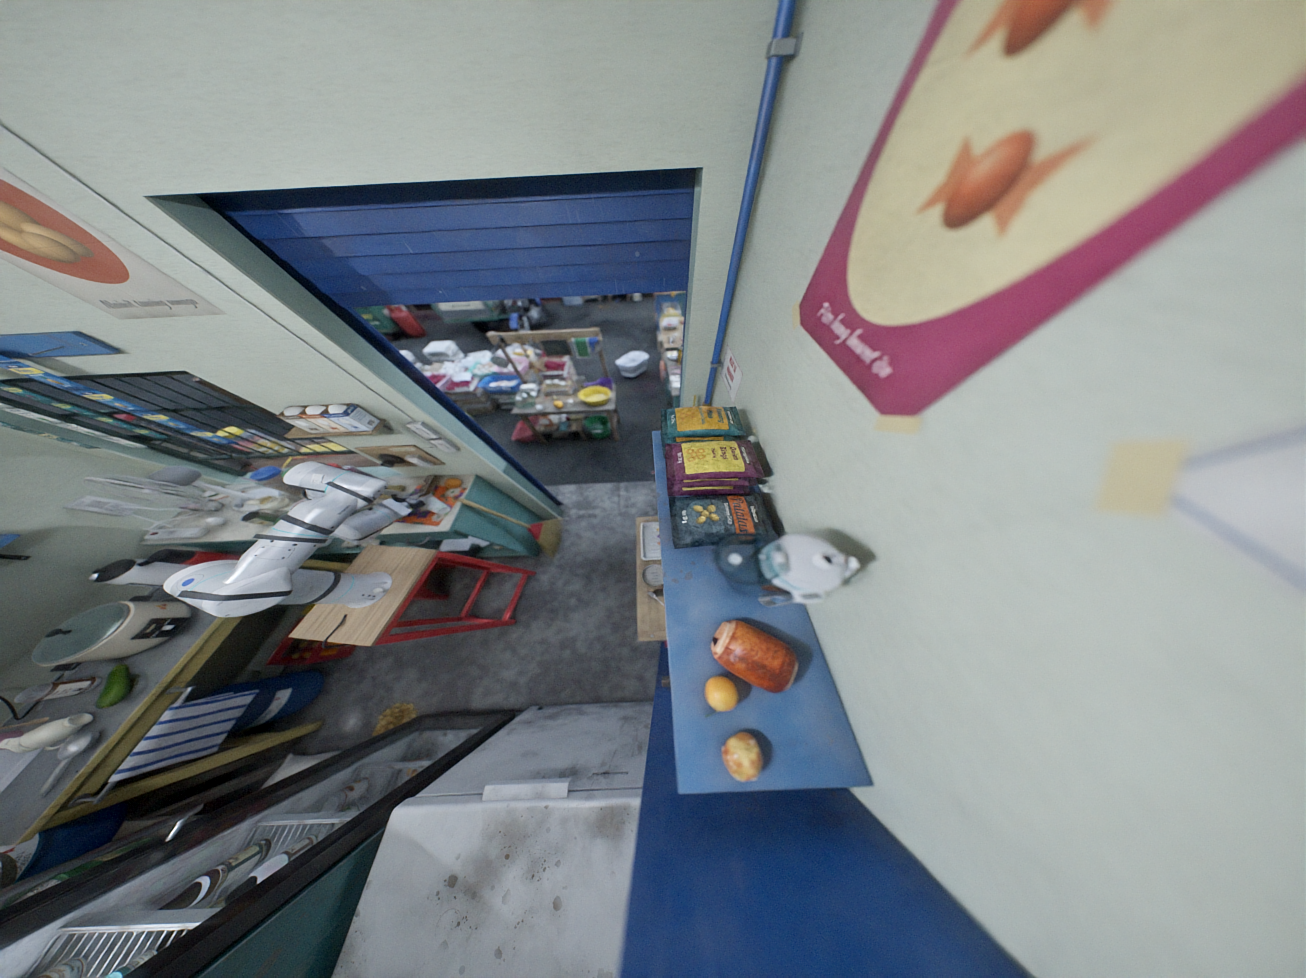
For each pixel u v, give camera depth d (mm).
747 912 207
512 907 608
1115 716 128
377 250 600
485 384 2856
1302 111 82
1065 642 142
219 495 1334
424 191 509
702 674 355
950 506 194
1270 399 91
